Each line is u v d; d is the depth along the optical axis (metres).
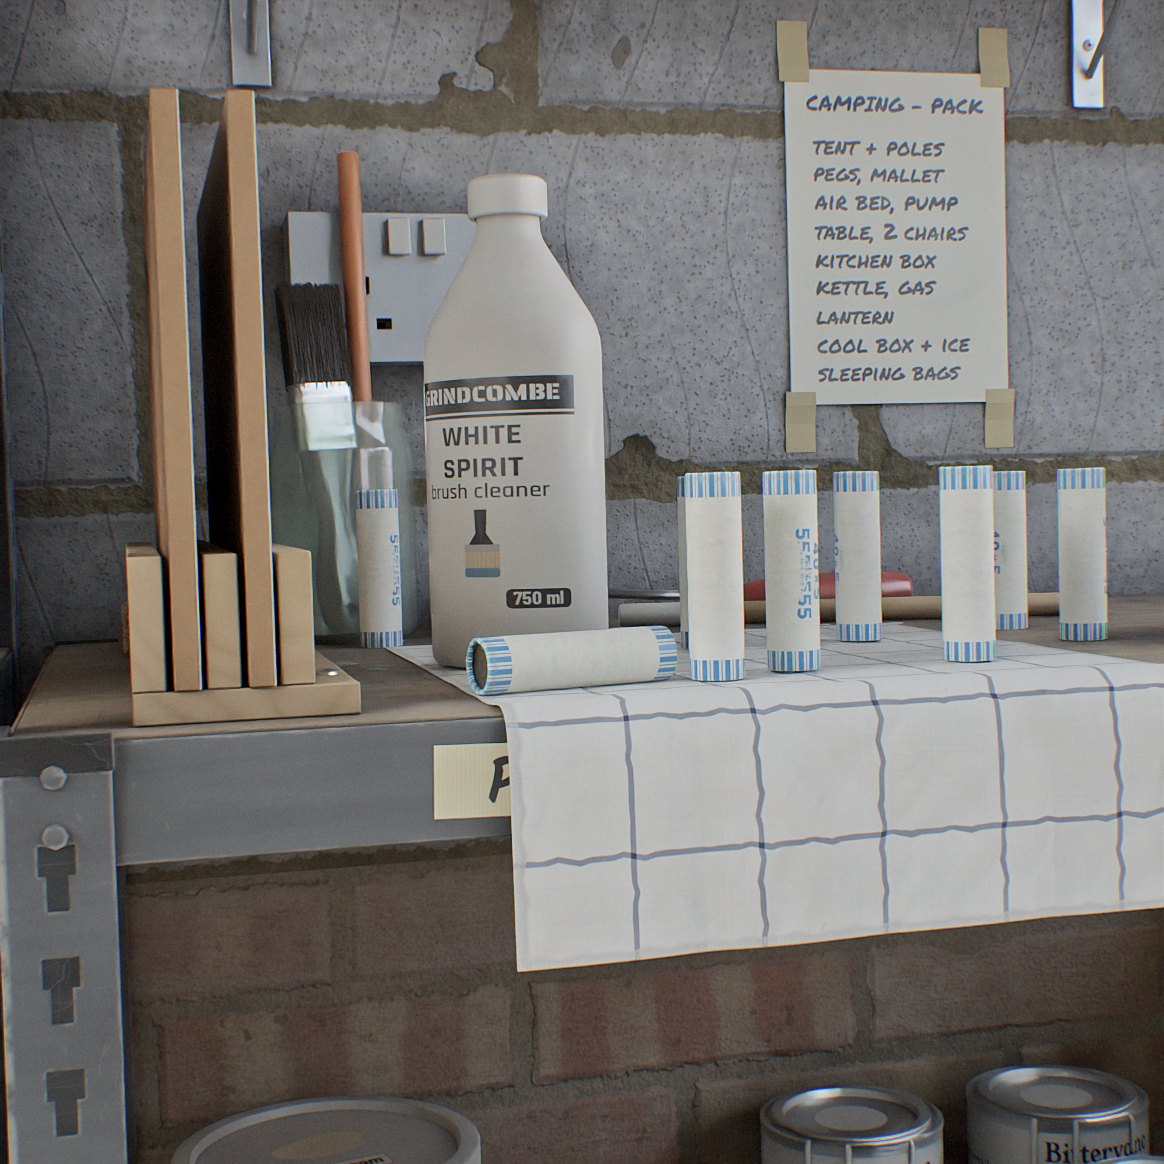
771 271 1.136
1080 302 1.190
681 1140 1.144
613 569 1.119
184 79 1.044
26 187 1.025
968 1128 1.125
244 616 0.653
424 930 1.098
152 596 0.632
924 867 0.676
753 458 1.138
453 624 0.790
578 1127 1.127
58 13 1.026
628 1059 1.133
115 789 0.610
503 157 1.092
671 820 0.650
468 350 0.776
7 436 0.991
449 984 1.103
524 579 0.771
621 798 0.644
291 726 0.626
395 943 1.094
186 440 0.630
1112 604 1.110
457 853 1.101
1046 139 1.179
